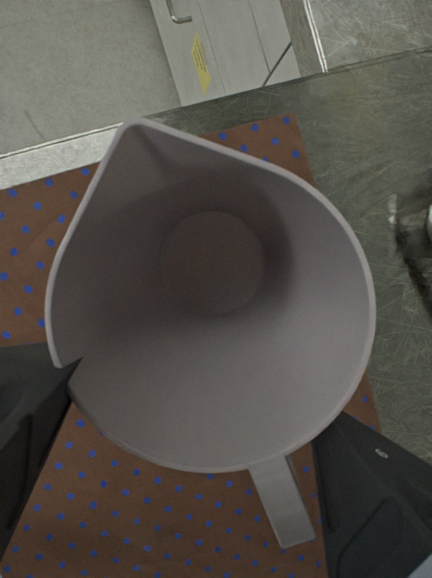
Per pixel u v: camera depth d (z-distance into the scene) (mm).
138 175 95
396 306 324
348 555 85
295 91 297
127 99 1129
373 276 318
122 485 293
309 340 124
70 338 98
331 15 298
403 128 315
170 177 102
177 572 305
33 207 270
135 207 110
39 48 1079
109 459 290
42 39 1078
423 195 322
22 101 1081
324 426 95
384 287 321
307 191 85
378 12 305
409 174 318
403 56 311
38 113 1090
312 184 303
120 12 1109
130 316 143
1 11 1055
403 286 324
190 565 307
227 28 556
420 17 311
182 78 944
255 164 84
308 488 320
